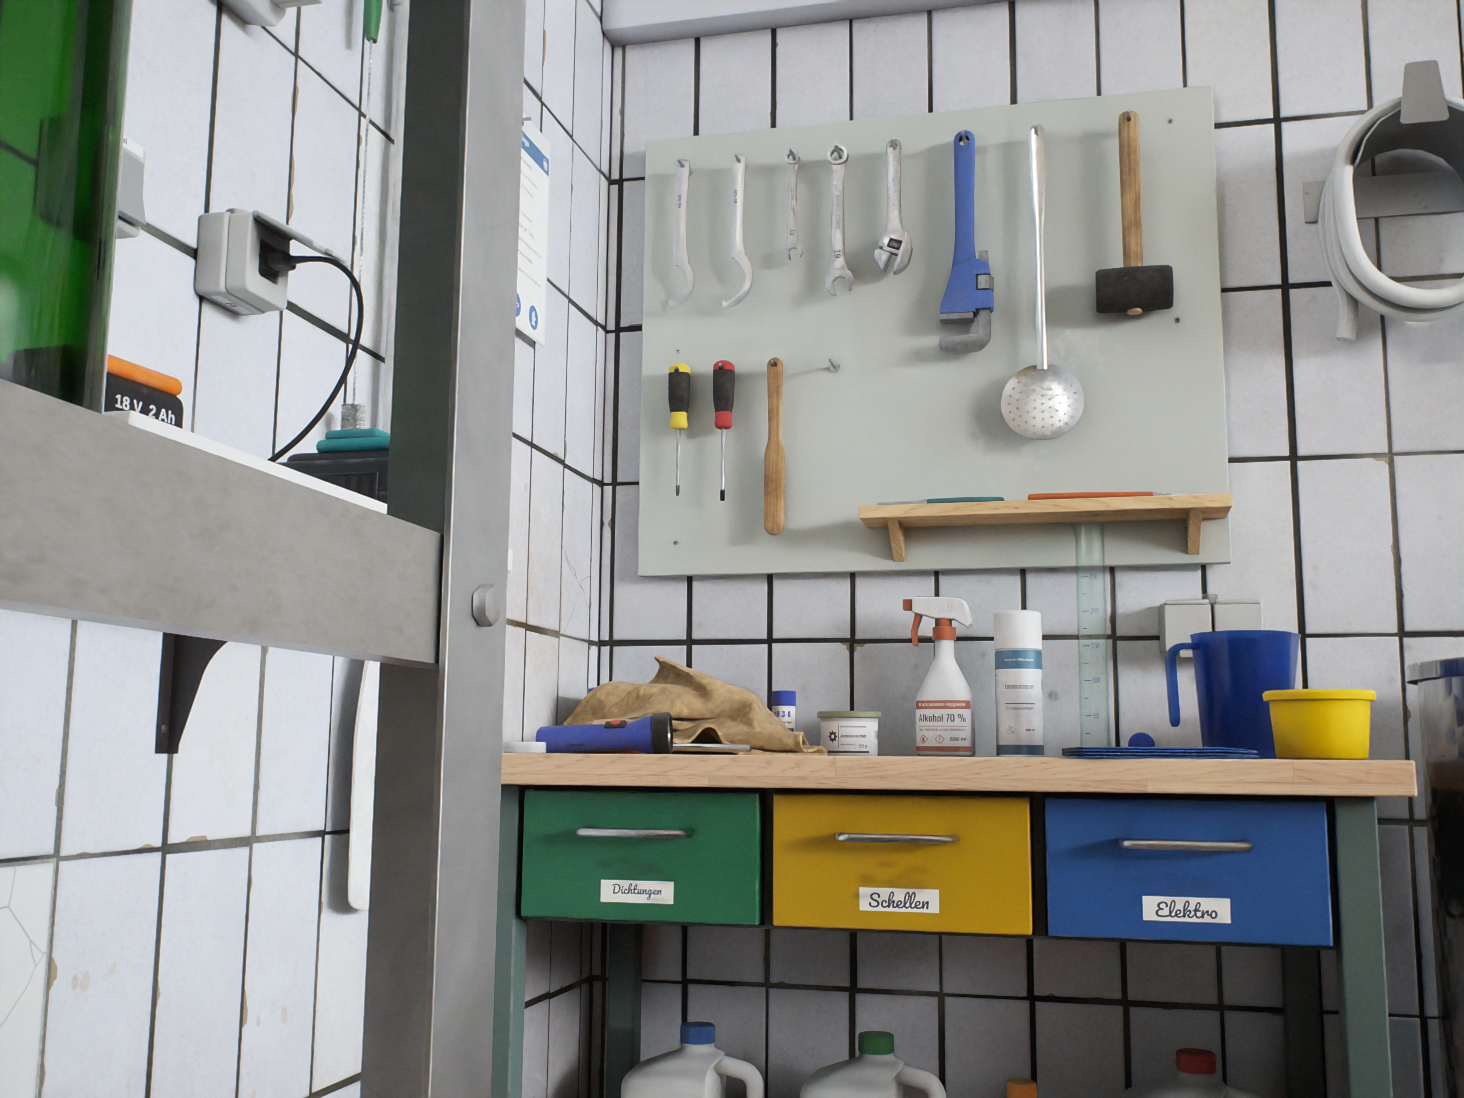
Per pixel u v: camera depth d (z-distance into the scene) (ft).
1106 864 4.826
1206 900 4.734
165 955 3.774
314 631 0.955
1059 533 6.622
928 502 6.556
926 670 6.777
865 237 7.053
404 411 1.294
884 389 6.920
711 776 5.073
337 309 4.735
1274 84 6.789
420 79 1.340
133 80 3.738
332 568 0.980
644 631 7.137
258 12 4.150
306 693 4.486
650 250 7.319
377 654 1.039
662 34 7.510
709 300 7.202
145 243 3.769
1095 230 6.785
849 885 5.020
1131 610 6.593
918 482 6.814
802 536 6.912
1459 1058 5.015
